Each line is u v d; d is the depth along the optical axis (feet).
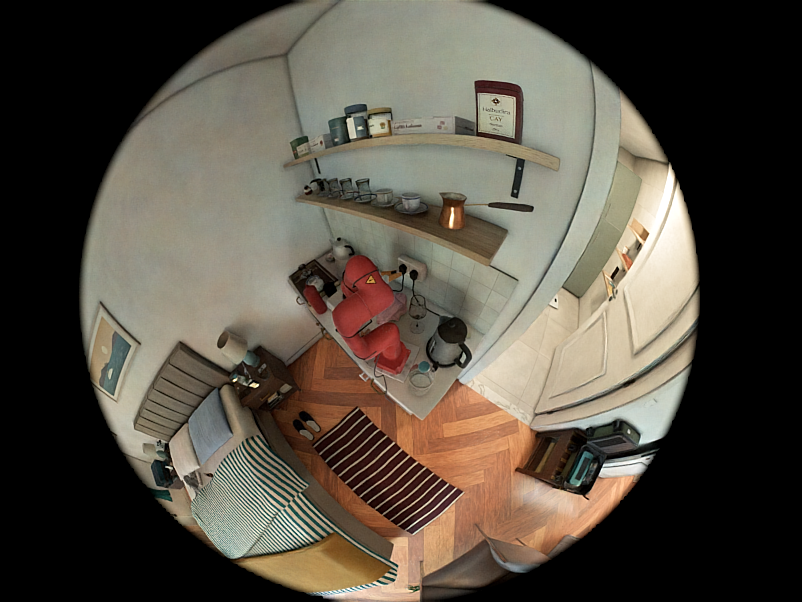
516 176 1.045
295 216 3.554
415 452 3.542
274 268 3.788
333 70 0.991
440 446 3.560
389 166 1.955
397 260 3.218
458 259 2.189
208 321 2.782
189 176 1.231
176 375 1.933
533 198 1.069
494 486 2.313
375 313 1.437
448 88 0.778
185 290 2.085
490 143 0.642
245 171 2.125
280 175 2.739
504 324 2.268
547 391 3.512
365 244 3.665
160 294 1.527
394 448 3.662
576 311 5.314
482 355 3.151
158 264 1.343
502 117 0.521
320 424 4.228
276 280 3.978
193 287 2.243
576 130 0.354
